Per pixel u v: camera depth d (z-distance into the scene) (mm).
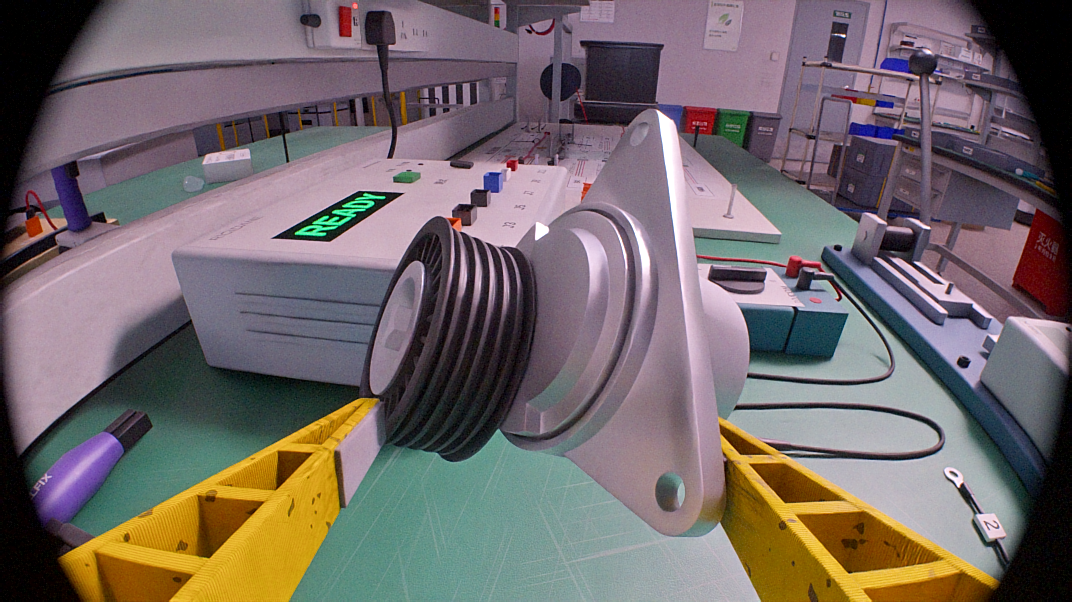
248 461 66
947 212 2064
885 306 428
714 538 225
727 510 72
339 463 73
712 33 5567
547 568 210
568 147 1181
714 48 5646
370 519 230
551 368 93
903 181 2322
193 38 308
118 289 291
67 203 508
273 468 69
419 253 128
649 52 2956
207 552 57
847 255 537
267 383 325
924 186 503
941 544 212
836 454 272
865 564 55
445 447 113
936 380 343
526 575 207
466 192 414
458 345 96
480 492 248
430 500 242
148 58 273
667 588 201
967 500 236
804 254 585
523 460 269
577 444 92
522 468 264
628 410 84
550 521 233
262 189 434
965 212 2047
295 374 315
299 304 283
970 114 5351
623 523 233
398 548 217
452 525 229
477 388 99
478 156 1040
